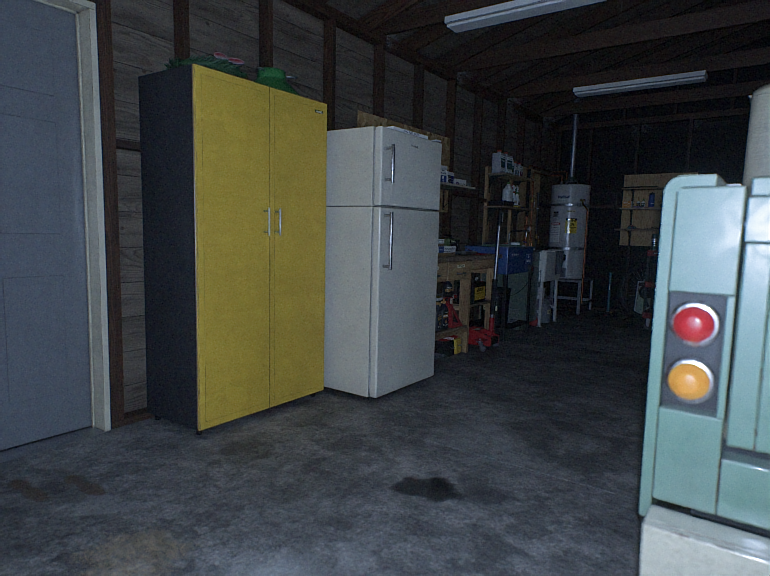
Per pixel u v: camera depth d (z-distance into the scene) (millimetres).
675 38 5883
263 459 2531
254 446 2678
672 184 1005
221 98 2683
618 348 5227
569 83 6004
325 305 3525
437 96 5353
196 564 1744
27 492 2183
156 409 2955
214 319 2758
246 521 2000
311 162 3225
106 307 2775
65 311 2721
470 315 6209
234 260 2828
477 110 5969
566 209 7377
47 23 2557
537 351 4998
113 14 2780
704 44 6231
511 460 2590
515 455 2649
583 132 7877
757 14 4037
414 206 3516
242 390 2946
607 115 7677
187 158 2635
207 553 1802
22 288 2558
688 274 1001
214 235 2715
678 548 965
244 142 2817
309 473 2398
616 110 7606
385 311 3351
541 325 6422
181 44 3019
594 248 7911
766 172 2453
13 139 2480
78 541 1859
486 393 3653
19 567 1718
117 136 2843
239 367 2916
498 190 6546
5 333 2521
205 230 2670
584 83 5915
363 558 1793
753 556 905
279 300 3110
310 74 3928
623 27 4545
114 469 2399
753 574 904
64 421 2764
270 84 3092
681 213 1000
